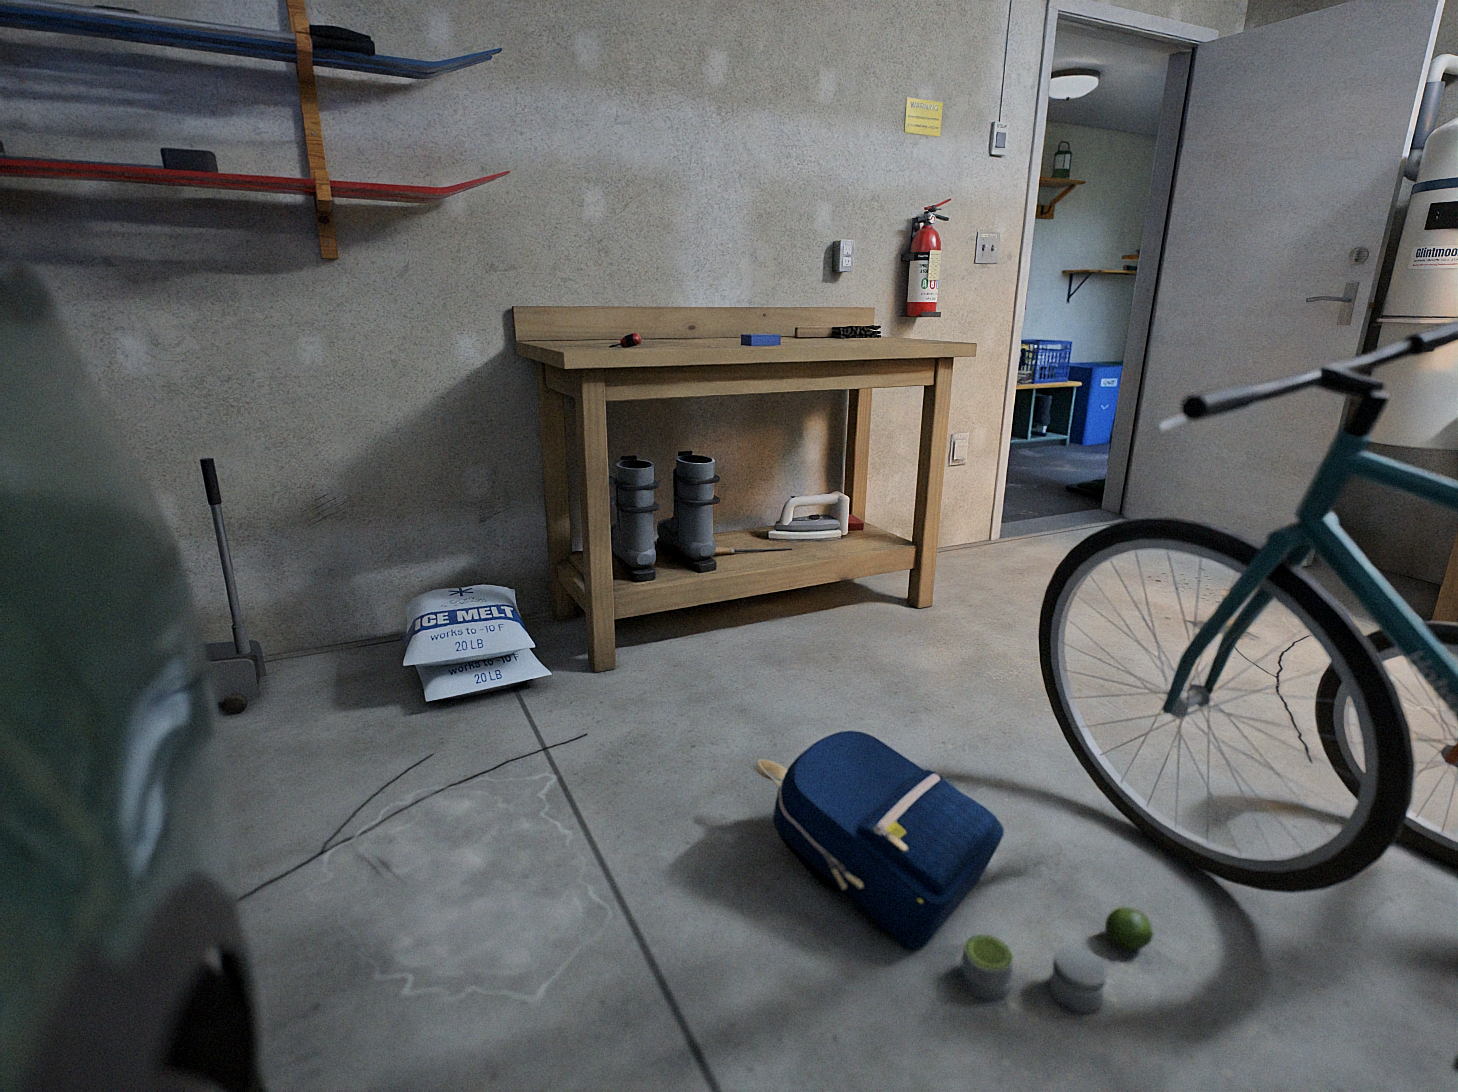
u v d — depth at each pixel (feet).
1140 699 6.947
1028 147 9.997
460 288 7.555
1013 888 4.702
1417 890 4.711
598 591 7.135
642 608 7.475
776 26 8.203
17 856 0.975
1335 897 4.650
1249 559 4.003
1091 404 18.802
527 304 7.862
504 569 8.484
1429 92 8.787
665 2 7.672
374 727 6.402
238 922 1.837
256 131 6.558
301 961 4.149
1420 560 9.991
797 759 4.802
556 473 8.069
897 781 4.746
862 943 4.292
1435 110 8.823
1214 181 10.789
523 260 7.735
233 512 7.226
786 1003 3.923
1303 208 9.885
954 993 3.987
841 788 4.602
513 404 8.062
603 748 6.129
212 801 2.048
